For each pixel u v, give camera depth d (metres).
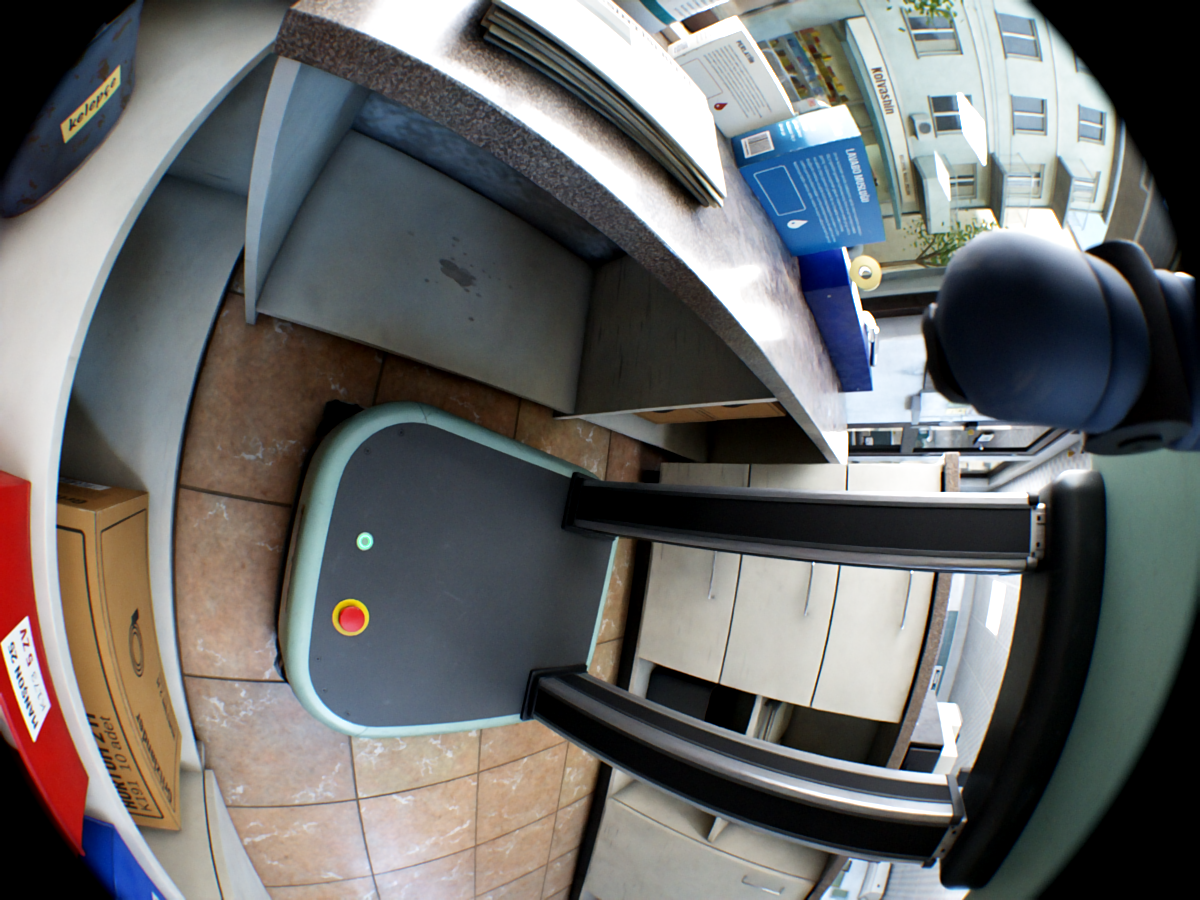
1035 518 0.198
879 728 0.870
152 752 0.156
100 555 0.160
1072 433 0.978
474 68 0.138
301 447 0.568
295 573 0.364
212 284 0.367
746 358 0.436
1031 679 0.141
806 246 0.561
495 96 0.149
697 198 0.307
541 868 0.906
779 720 0.858
